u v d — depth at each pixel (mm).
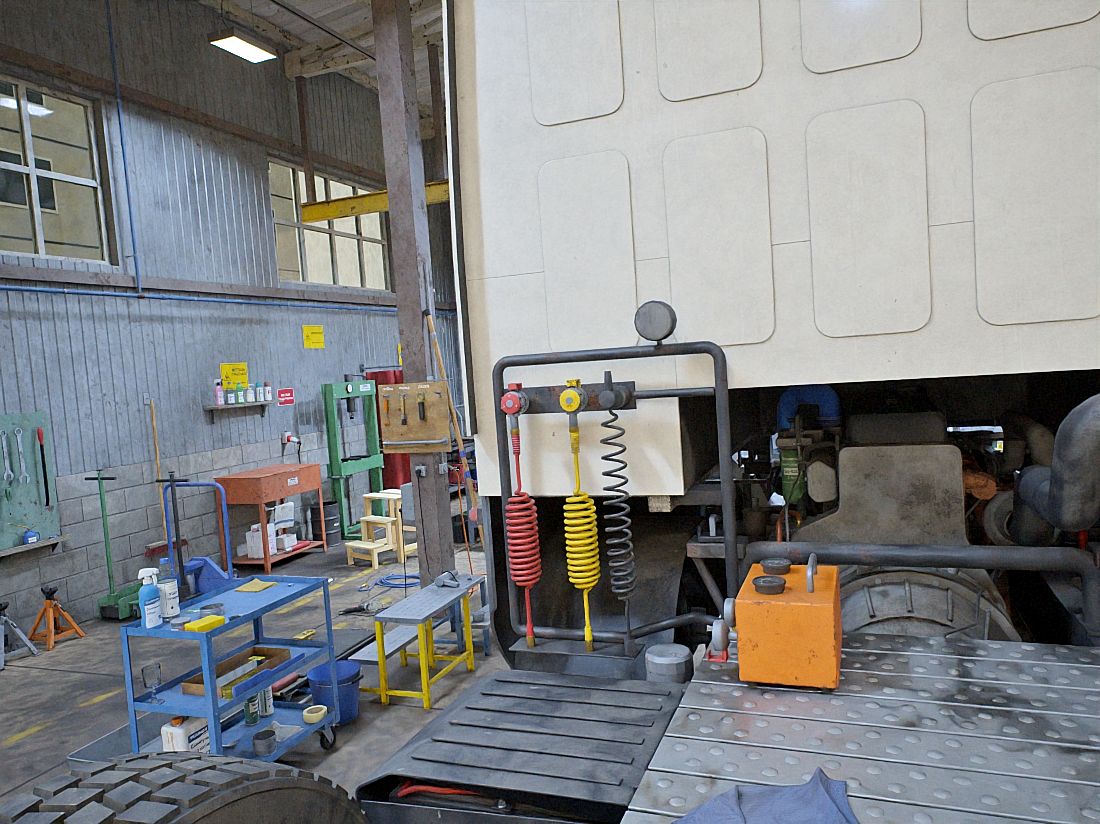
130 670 3397
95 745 3902
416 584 6803
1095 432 1650
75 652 5728
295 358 8944
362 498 10005
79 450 6477
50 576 6203
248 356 8266
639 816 1269
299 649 3950
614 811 1504
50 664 5515
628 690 1985
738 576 2170
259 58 6905
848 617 2222
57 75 6399
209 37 6507
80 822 1057
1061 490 1773
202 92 7865
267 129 8703
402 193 5664
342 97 9990
